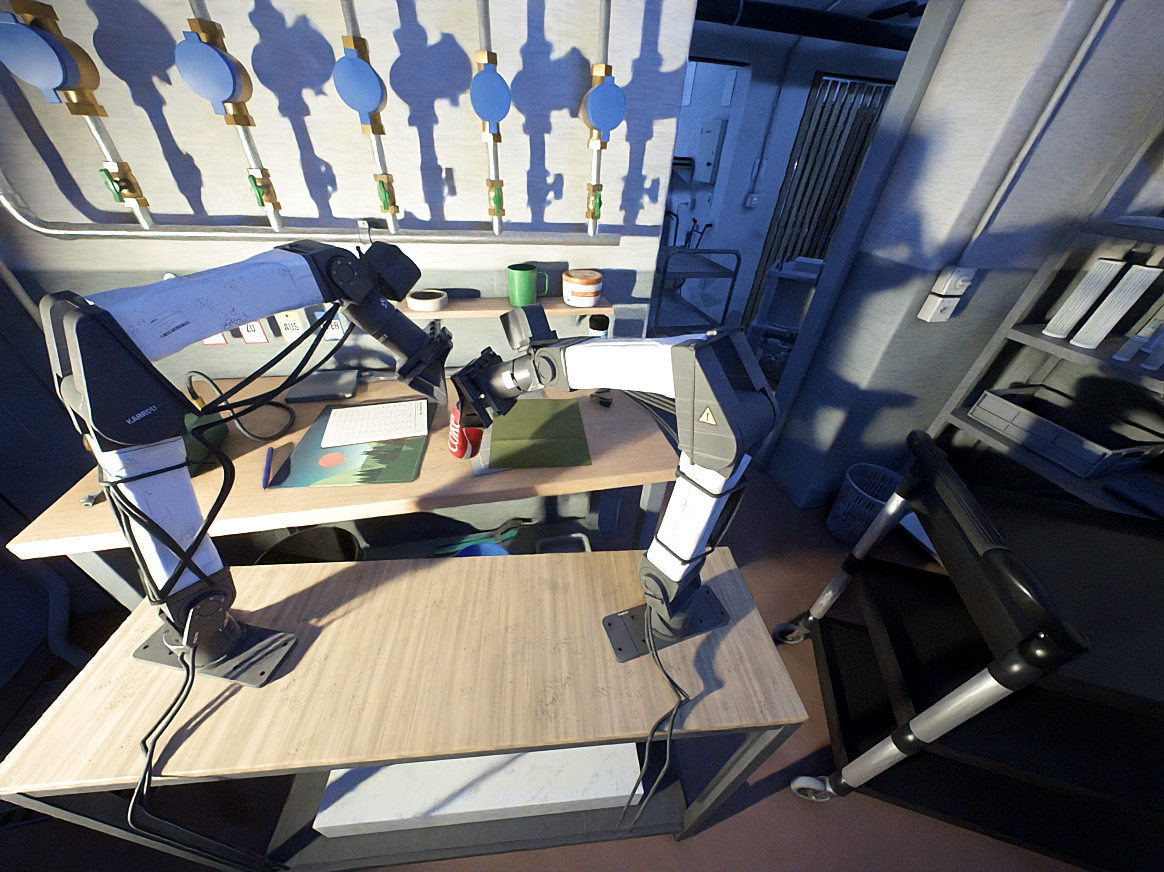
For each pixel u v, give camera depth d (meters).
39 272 0.854
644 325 1.244
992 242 1.350
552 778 0.915
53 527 0.644
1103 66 1.089
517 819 0.930
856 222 1.543
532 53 0.823
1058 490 1.629
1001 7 1.107
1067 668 0.626
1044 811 0.971
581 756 0.950
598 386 0.495
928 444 0.835
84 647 1.344
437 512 1.511
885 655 0.953
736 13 2.212
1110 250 1.446
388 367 1.142
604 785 0.909
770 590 1.635
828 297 1.701
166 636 0.508
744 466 0.429
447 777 0.906
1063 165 1.237
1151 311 1.370
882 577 1.124
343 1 0.661
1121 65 1.098
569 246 1.060
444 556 1.471
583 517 1.718
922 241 1.360
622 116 0.792
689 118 3.723
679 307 2.907
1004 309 1.546
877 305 1.537
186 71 0.633
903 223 1.415
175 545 0.441
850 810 1.090
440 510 1.508
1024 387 1.598
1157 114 1.077
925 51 1.261
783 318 2.715
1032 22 1.050
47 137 0.744
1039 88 1.086
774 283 2.611
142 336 0.367
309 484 0.750
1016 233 1.349
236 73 0.659
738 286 3.730
